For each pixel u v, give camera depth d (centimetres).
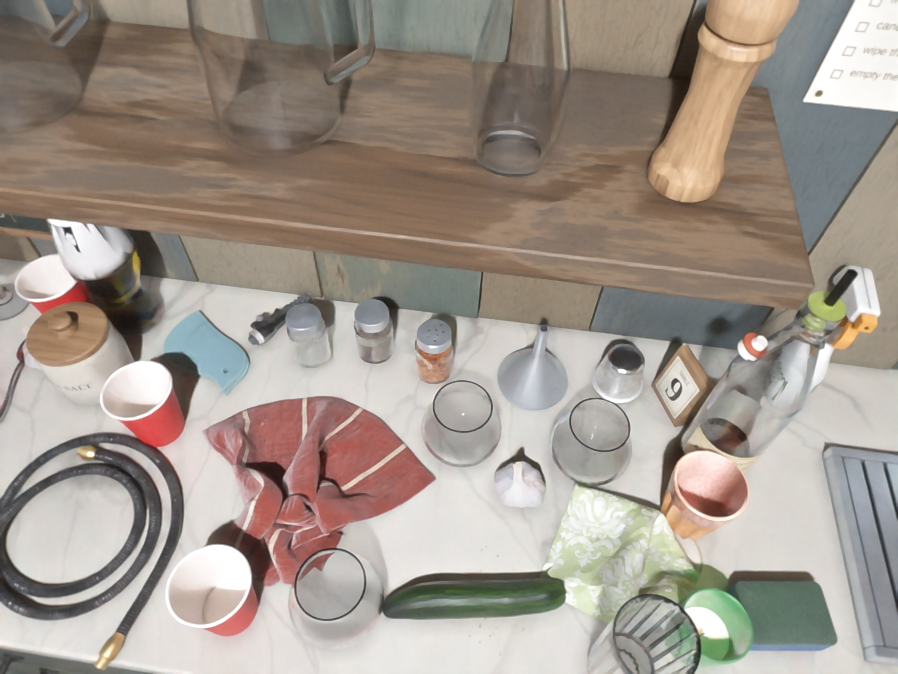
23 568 74.7
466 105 59.4
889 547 76.3
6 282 98.8
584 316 93.4
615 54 62.1
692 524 73.8
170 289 98.8
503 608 70.5
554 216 51.3
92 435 83.1
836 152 67.1
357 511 77.2
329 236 50.7
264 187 52.4
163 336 93.7
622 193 53.1
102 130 56.1
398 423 86.6
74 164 53.5
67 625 71.3
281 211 50.9
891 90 60.6
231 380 88.4
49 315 82.3
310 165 54.1
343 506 76.7
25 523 77.7
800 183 70.7
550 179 53.8
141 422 77.2
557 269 50.1
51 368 79.6
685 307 88.9
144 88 59.6
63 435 84.4
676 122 49.7
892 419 88.8
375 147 55.6
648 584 74.5
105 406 76.8
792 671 70.4
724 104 46.3
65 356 78.9
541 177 53.9
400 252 51.1
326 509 75.7
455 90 60.6
